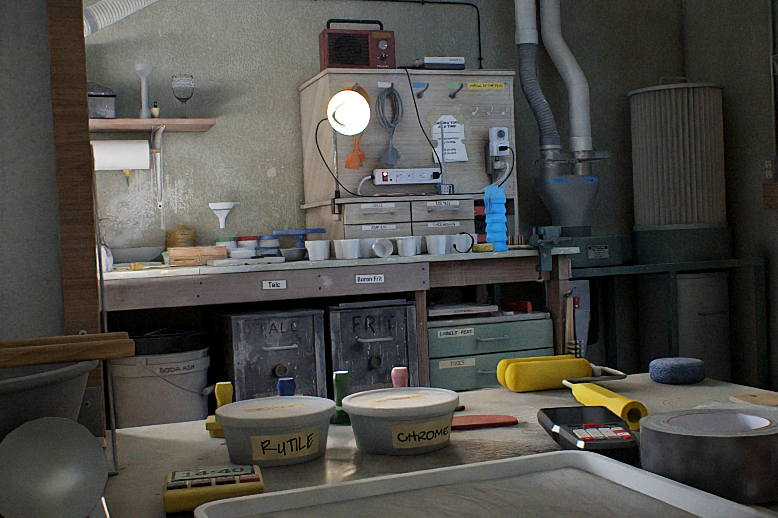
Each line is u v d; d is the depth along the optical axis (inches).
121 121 127.42
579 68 150.27
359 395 39.41
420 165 134.93
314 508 28.01
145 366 105.76
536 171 159.44
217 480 30.02
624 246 155.70
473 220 132.60
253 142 143.68
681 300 150.03
